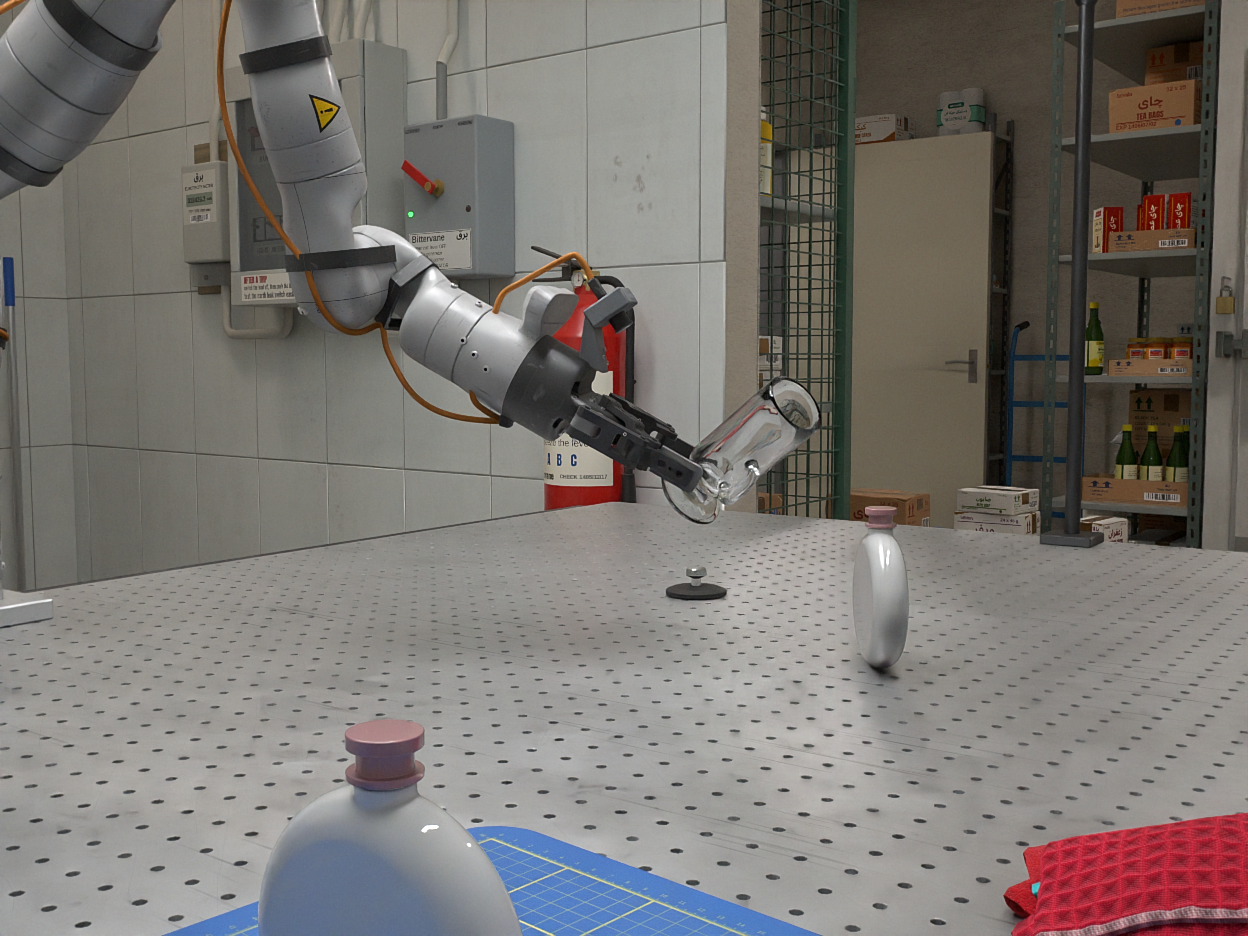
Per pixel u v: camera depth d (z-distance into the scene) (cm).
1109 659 94.5
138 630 105.3
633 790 66.1
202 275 308.7
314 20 96.9
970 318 604.9
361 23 263.9
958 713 80.2
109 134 331.5
